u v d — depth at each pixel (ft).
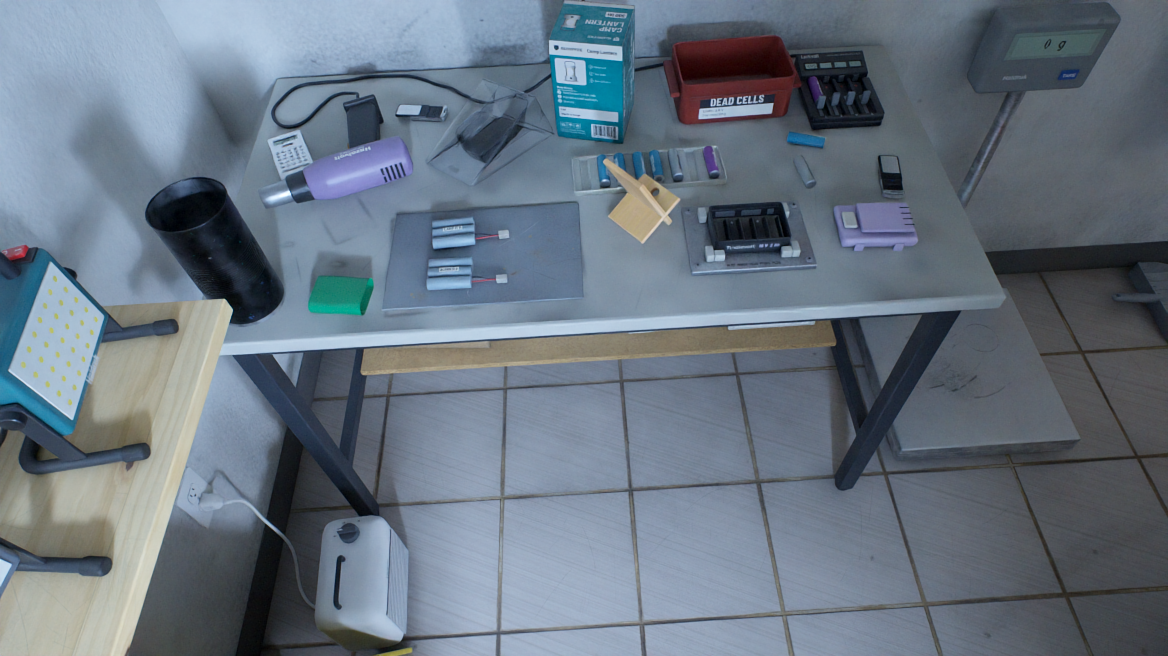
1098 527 5.350
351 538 4.637
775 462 5.720
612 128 4.120
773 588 5.153
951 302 3.490
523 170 4.091
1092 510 5.426
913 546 5.304
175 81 4.381
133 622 2.305
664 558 5.298
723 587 5.166
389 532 4.855
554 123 4.325
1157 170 5.802
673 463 5.736
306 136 4.314
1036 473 5.609
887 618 5.015
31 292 2.344
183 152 4.421
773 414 5.970
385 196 3.997
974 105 5.178
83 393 2.522
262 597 5.056
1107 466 5.627
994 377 5.816
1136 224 6.315
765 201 3.899
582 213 3.882
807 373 6.192
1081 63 4.599
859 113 4.203
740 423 5.928
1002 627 4.962
